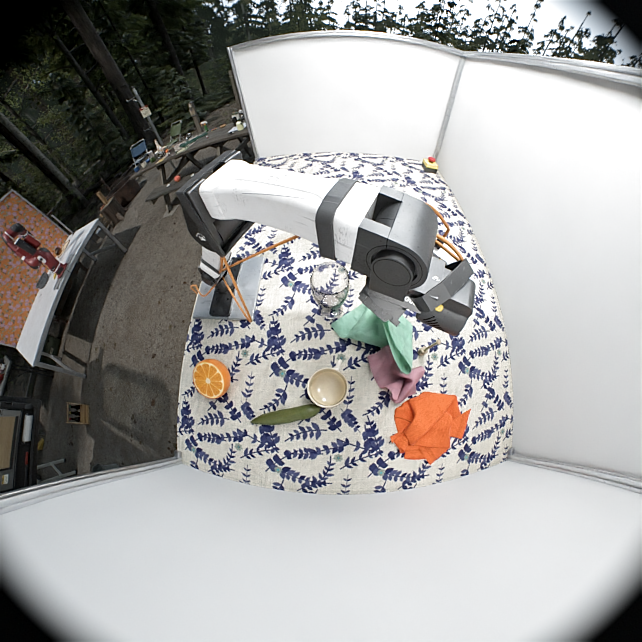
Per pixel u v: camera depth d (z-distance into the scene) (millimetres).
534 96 159
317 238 175
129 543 83
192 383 514
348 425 467
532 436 315
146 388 1372
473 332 534
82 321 1689
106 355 1491
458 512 220
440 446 416
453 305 188
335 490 404
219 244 257
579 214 185
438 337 535
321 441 455
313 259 642
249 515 258
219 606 56
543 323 351
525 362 415
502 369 484
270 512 285
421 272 153
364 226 144
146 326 1594
